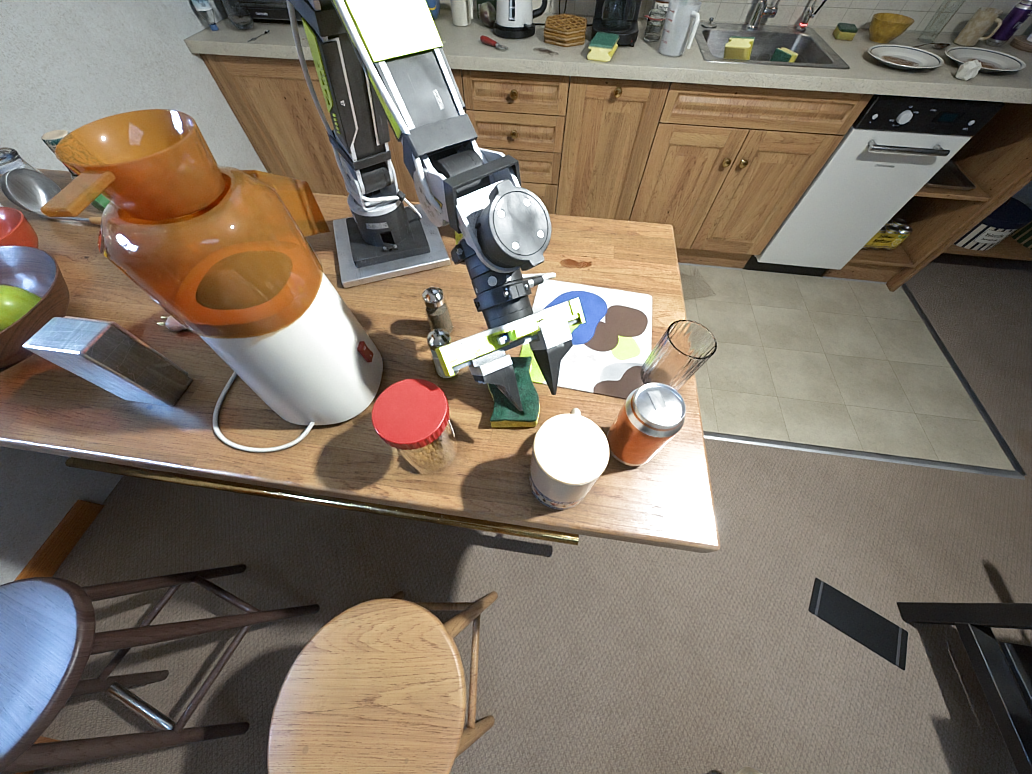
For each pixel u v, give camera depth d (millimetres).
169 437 482
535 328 377
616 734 1018
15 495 1120
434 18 1570
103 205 727
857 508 1356
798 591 1209
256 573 1230
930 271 2074
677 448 477
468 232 315
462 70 1412
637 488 448
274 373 385
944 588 1216
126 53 1255
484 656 1111
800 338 1800
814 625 1158
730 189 1647
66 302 561
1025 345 1783
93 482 1316
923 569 1247
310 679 567
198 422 494
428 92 317
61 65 1101
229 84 1573
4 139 1009
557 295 625
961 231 1668
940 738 1017
